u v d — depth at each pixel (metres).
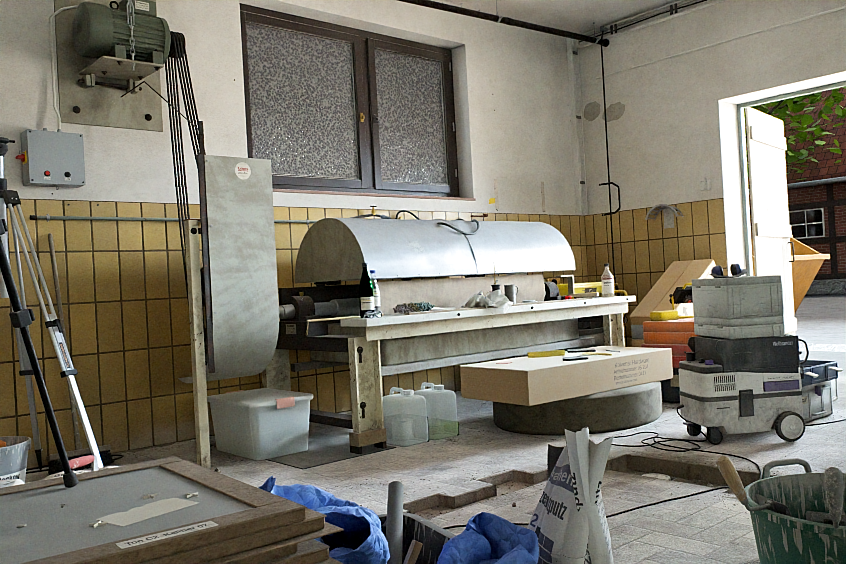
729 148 6.630
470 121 6.629
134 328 4.645
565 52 7.535
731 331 3.846
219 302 3.945
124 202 4.639
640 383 4.619
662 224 6.966
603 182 7.435
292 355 5.358
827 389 4.476
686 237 6.792
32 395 4.077
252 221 4.087
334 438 4.604
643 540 2.563
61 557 1.110
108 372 4.534
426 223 5.112
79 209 4.465
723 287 3.880
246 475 3.802
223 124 5.102
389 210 5.984
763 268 6.916
